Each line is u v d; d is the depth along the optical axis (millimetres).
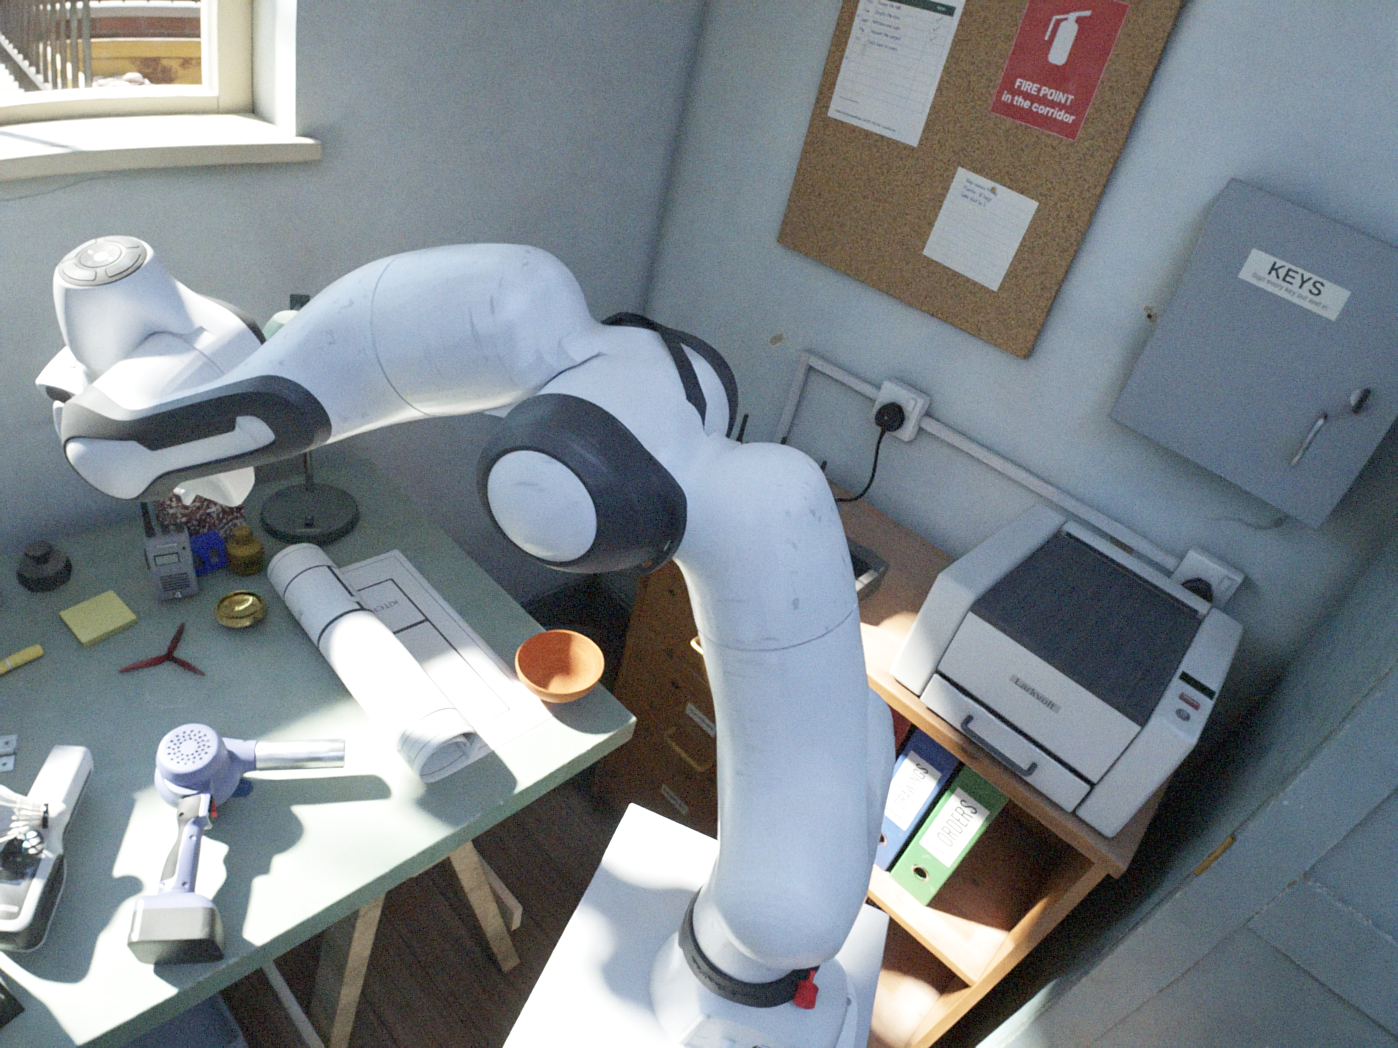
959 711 1043
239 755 827
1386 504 968
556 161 1426
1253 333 954
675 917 845
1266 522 1084
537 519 409
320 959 1057
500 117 1294
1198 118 989
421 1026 1340
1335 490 938
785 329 1568
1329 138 891
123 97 1002
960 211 1242
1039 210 1159
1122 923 983
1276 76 908
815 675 483
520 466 404
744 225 1559
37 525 1078
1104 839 960
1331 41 849
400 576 1198
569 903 1608
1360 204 890
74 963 651
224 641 1014
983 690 1014
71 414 517
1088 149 1084
